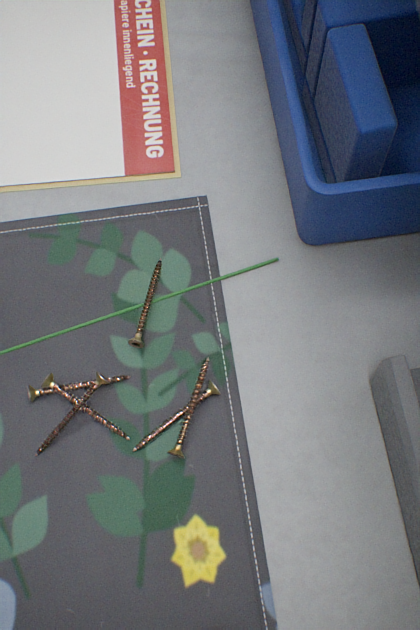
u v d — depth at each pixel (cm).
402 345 39.9
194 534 36.8
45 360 39.8
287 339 40.1
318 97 41.0
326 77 38.8
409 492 35.0
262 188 43.2
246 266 41.6
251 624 35.4
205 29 47.0
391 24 37.9
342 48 36.7
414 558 35.8
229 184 43.3
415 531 35.0
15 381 39.5
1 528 37.0
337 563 36.3
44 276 41.4
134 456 38.1
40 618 35.6
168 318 40.5
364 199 37.7
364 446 38.2
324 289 41.1
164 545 36.6
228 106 45.1
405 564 36.3
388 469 37.8
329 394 39.1
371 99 35.7
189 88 45.5
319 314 40.6
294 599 35.8
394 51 39.8
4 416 38.9
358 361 39.7
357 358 39.7
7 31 46.9
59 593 36.0
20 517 37.2
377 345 40.0
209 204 42.9
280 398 39.1
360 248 41.9
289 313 40.6
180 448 37.6
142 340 40.1
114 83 45.5
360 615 35.5
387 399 36.3
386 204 38.5
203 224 42.4
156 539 36.7
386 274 41.3
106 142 44.1
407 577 36.1
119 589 36.0
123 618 35.6
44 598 35.9
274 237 42.1
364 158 37.2
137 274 41.4
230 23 47.1
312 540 36.7
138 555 36.5
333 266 41.5
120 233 42.3
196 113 44.9
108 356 39.9
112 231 42.3
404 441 34.8
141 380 39.4
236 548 36.5
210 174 43.5
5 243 42.1
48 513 37.2
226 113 44.9
